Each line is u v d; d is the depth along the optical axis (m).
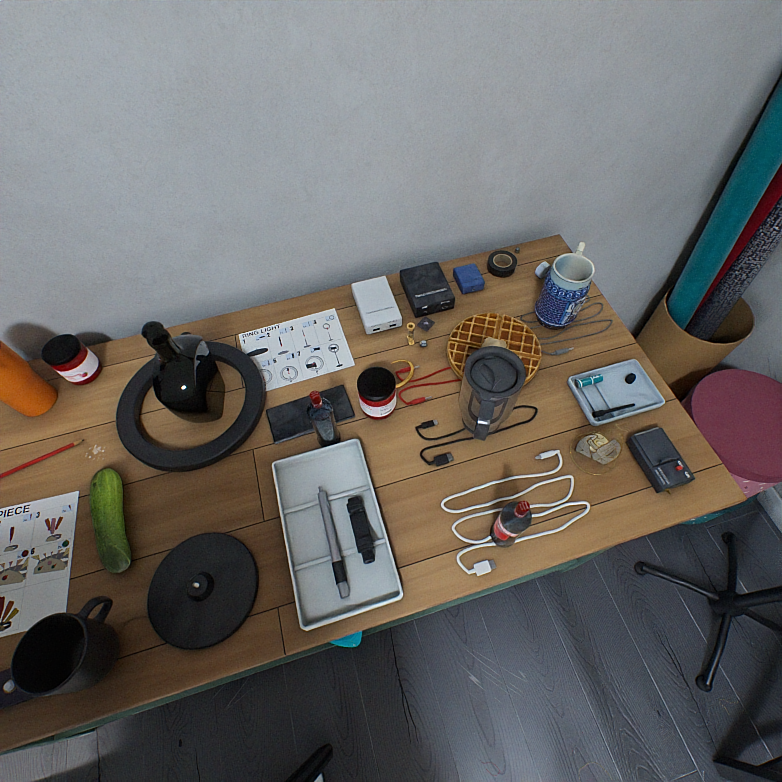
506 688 1.255
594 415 0.809
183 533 0.734
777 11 0.790
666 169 1.024
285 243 0.892
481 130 0.814
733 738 1.189
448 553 0.709
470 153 0.846
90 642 0.572
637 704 1.230
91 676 0.584
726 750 1.177
